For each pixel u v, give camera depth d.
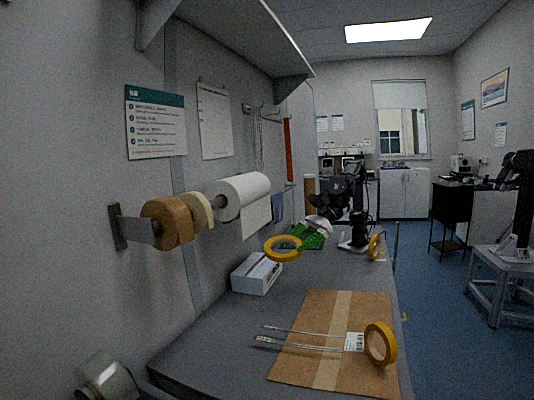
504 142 2.207
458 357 1.067
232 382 0.438
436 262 2.246
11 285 0.262
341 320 0.623
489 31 2.350
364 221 1.079
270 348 0.550
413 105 3.806
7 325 0.256
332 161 4.020
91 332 0.366
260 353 0.534
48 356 0.294
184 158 0.671
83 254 0.378
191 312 0.673
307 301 0.745
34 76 0.288
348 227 1.457
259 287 0.809
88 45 0.364
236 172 0.957
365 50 3.570
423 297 1.715
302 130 2.048
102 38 0.390
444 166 3.739
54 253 0.323
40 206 0.305
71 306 0.338
